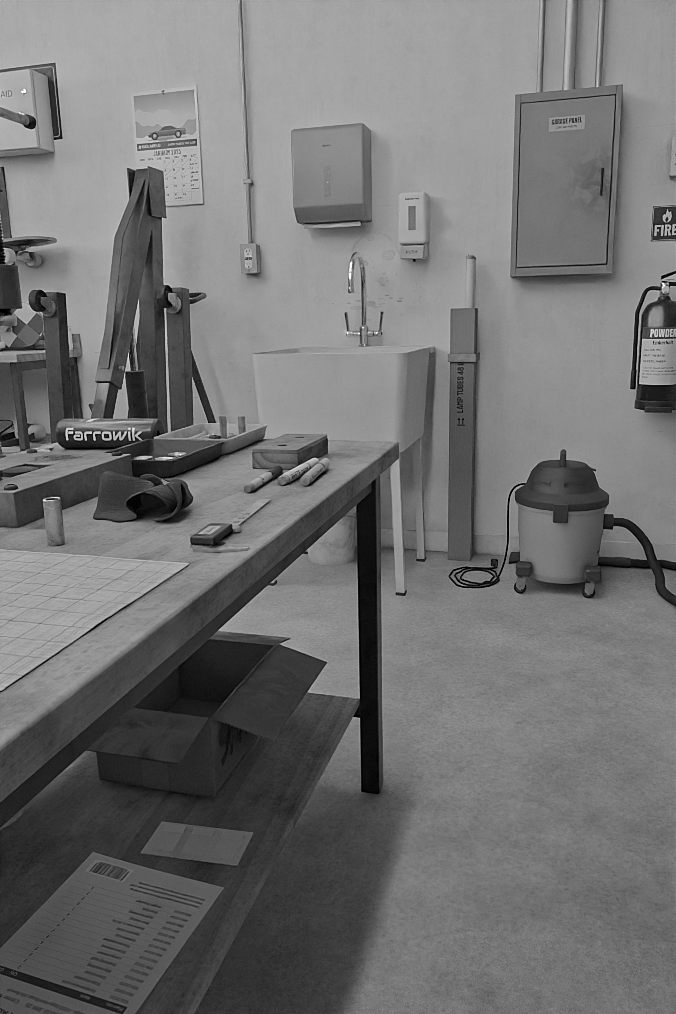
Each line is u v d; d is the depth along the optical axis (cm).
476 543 327.6
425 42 290.1
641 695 204.7
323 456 138.8
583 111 272.2
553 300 298.3
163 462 120.8
